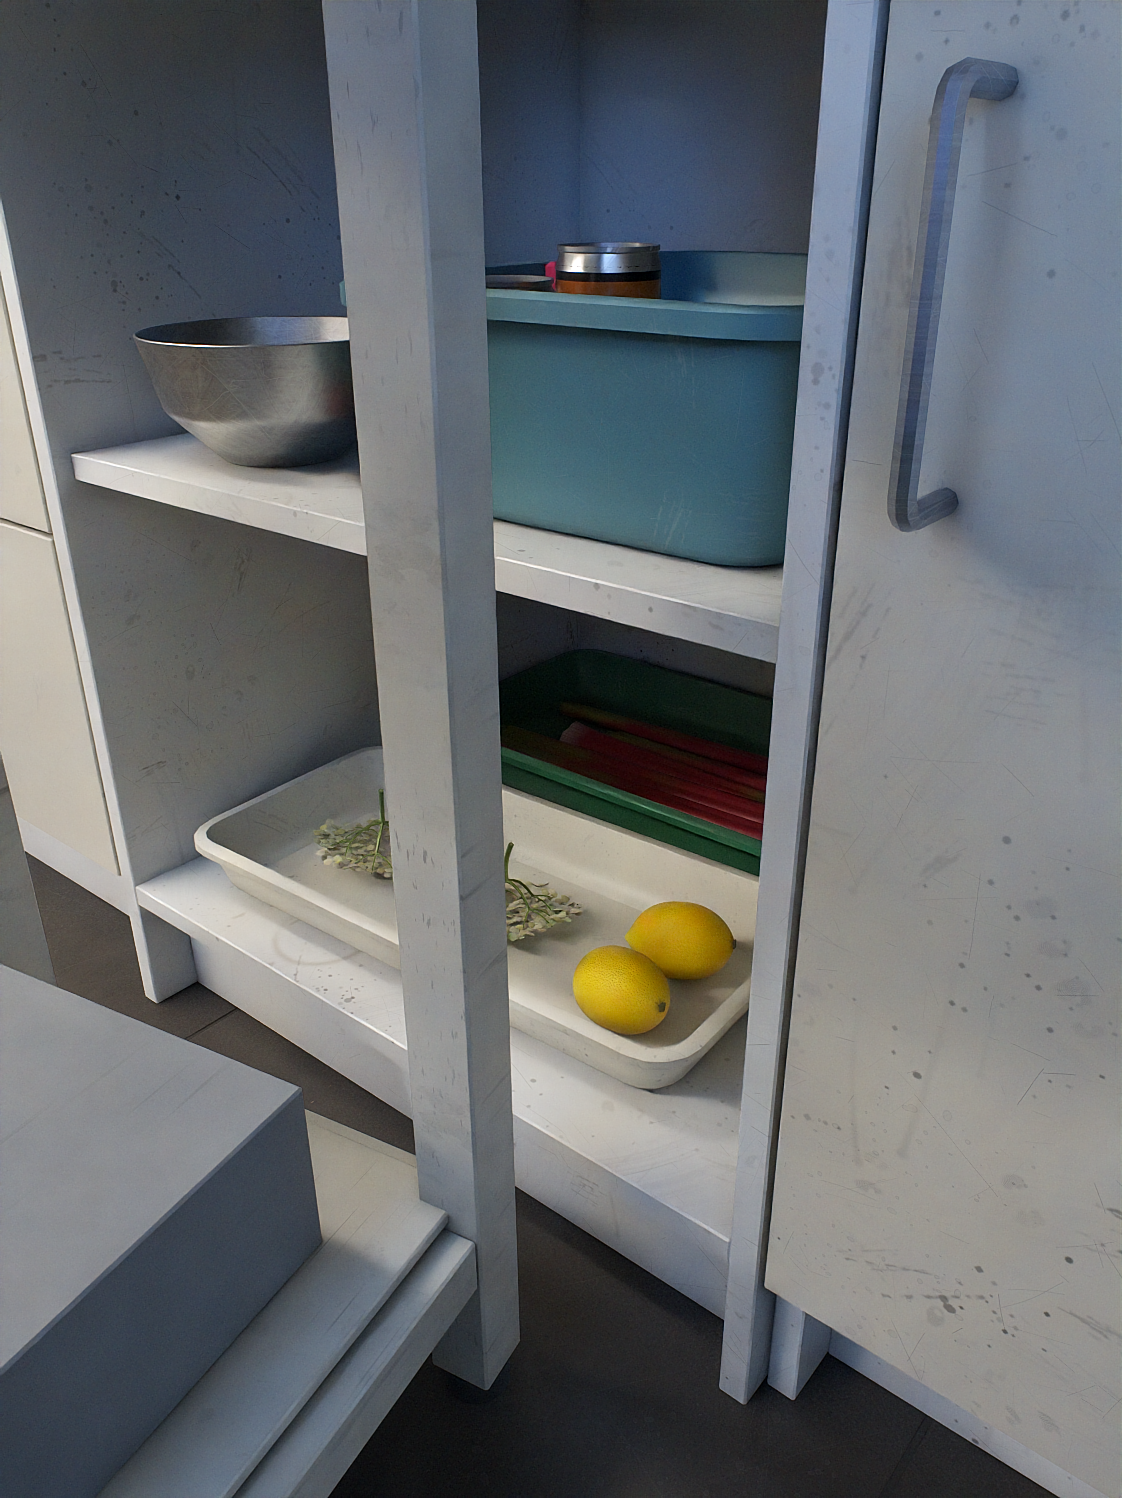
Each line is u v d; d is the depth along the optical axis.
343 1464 0.527
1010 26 0.351
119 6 0.752
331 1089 0.906
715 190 1.039
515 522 0.635
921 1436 0.655
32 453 0.811
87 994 1.013
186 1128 0.522
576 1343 0.707
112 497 0.841
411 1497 0.625
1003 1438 0.633
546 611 1.266
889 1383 0.675
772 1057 0.561
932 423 0.407
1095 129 0.346
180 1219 0.486
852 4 0.377
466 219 0.414
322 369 0.710
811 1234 0.586
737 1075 0.745
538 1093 0.731
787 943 0.531
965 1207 0.518
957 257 0.383
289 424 0.724
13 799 1.044
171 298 0.834
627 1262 0.760
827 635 0.472
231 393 0.707
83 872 1.152
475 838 0.513
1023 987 0.461
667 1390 0.679
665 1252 0.733
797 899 0.524
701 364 0.514
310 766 1.061
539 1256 0.764
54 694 0.919
